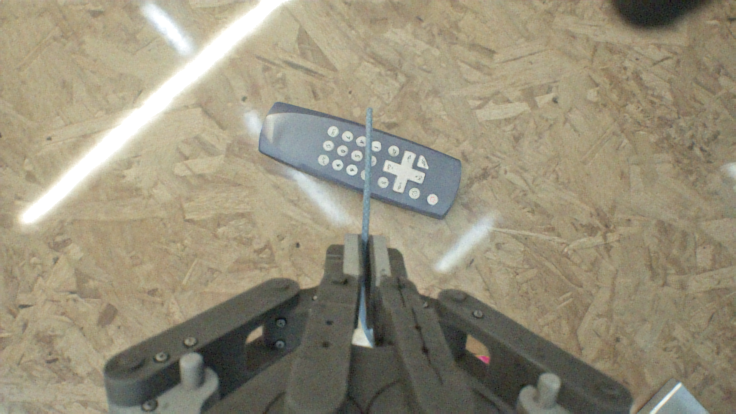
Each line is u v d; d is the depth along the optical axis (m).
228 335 0.119
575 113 0.367
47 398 0.338
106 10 0.349
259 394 0.101
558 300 0.361
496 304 0.359
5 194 0.341
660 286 0.366
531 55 0.366
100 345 0.341
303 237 0.352
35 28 0.346
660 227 0.368
